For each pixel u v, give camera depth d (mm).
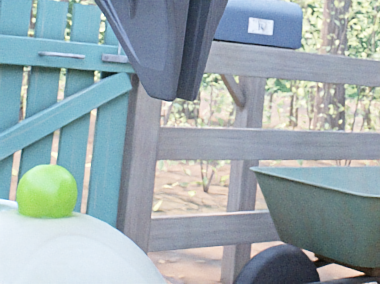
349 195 2535
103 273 189
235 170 3561
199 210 5235
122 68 2744
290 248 2628
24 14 2565
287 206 2785
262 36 3549
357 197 2510
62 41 2608
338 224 2605
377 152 3683
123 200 2775
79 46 2644
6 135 2488
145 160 2797
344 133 3551
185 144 3023
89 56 2667
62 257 188
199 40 330
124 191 2777
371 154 3658
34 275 182
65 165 2647
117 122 2770
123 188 2784
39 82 2594
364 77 3635
